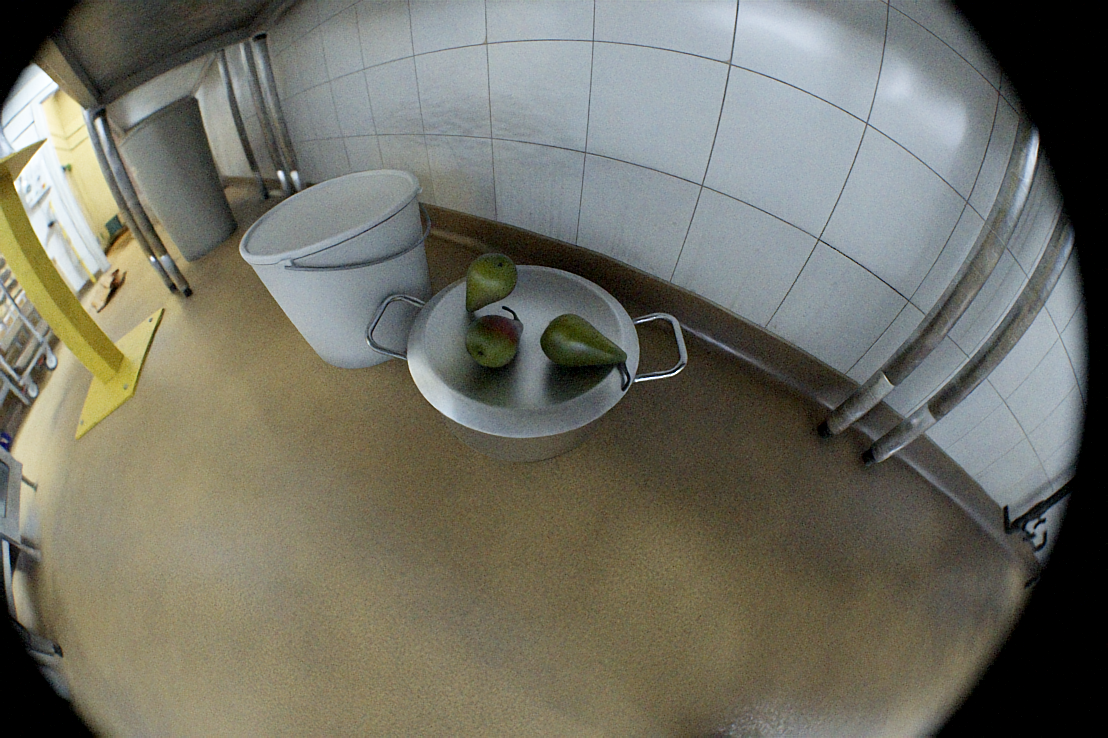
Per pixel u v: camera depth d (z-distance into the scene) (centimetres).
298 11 41.7
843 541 29.3
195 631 20.9
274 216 43.8
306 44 51.8
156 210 69.0
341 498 39.7
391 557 34.9
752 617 26.2
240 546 32.7
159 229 157.2
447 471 42.9
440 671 25.4
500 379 38.0
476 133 54.7
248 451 43.3
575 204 55.3
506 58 39.3
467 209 71.8
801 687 15.8
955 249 13.8
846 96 15.9
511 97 45.1
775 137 27.1
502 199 64.0
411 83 51.7
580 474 42.3
